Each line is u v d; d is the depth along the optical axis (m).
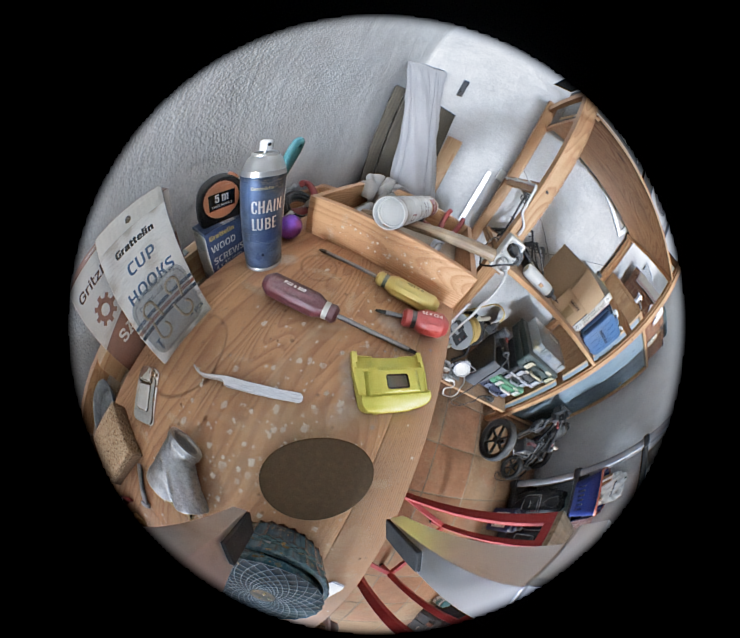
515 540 0.222
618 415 0.443
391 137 0.540
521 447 0.855
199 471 0.084
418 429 0.183
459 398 1.227
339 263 0.289
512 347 0.948
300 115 0.238
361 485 0.124
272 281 0.192
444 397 1.197
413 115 0.406
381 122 0.475
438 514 0.712
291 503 0.097
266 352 0.178
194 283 0.145
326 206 0.267
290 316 0.211
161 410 0.092
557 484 0.657
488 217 0.749
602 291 0.376
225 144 0.159
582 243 0.567
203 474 0.084
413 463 0.160
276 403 0.154
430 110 0.389
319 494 0.109
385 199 0.237
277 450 0.120
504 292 1.033
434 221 0.468
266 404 0.150
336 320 0.229
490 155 0.557
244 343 0.173
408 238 0.262
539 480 0.678
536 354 0.740
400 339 0.244
